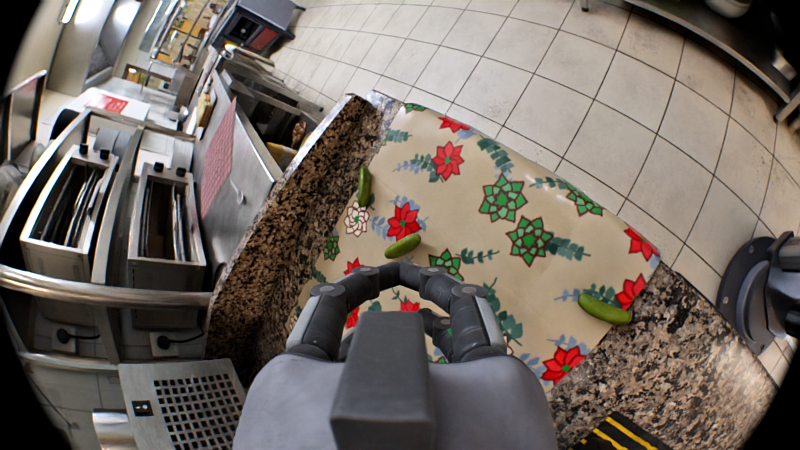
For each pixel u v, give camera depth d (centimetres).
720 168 52.1
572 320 19.5
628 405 14.1
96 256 28.5
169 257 57.5
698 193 58.5
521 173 24.5
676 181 65.0
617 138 81.0
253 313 46.3
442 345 14.4
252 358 50.8
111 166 49.7
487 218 25.9
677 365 12.3
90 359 23.9
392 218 32.7
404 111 34.2
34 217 17.0
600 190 83.5
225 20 215.6
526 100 105.2
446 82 130.9
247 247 38.0
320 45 219.6
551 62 99.6
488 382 5.5
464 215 27.5
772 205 32.1
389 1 173.5
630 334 16.1
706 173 56.5
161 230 73.3
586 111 89.3
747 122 41.3
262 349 48.0
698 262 55.4
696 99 58.7
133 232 42.5
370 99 39.0
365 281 14.3
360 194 34.3
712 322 11.0
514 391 5.2
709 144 55.6
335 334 9.3
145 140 118.6
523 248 23.2
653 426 11.5
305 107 208.8
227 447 19.0
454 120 31.6
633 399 14.0
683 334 12.8
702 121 57.5
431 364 6.4
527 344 21.3
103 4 62.4
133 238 41.3
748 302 31.3
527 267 22.8
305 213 42.7
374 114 37.9
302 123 159.9
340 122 37.7
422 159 31.5
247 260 39.2
